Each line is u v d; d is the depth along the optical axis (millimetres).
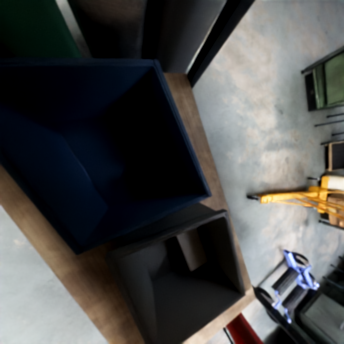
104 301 365
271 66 835
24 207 284
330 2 1029
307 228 1196
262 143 864
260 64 796
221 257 379
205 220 267
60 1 428
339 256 1545
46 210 167
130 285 232
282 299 1133
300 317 1183
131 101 290
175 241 431
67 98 223
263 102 834
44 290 477
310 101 1006
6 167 150
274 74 852
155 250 407
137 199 353
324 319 1065
